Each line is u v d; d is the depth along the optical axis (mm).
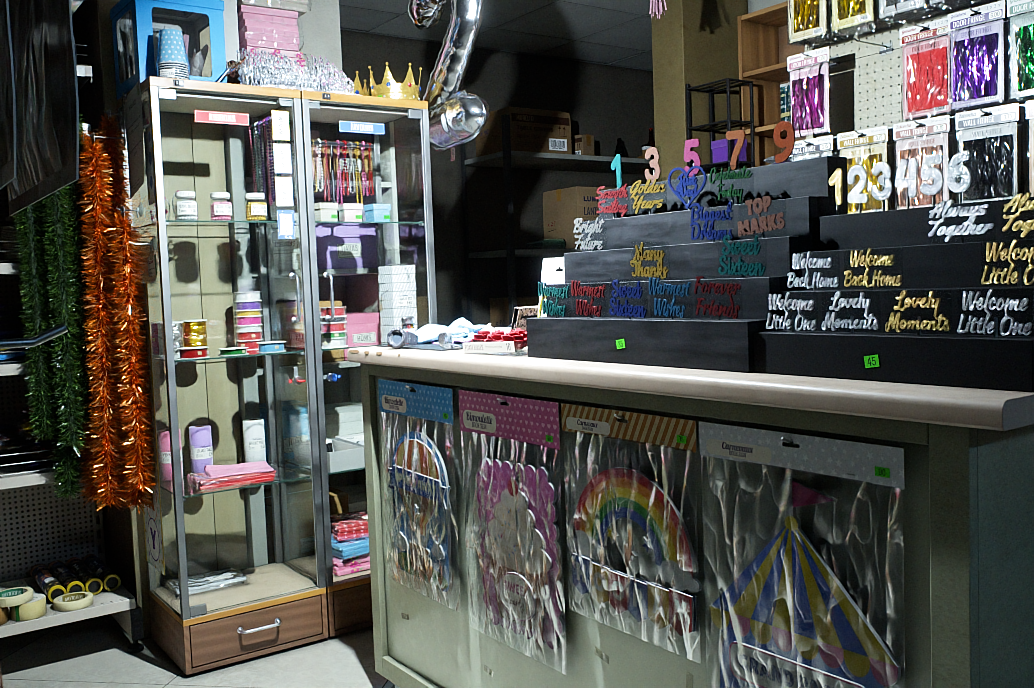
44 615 2665
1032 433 1198
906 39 2525
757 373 1441
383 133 2910
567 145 5719
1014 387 1130
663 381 1493
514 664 1962
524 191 6078
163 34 2559
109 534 3160
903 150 2527
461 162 5767
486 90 5888
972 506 1120
